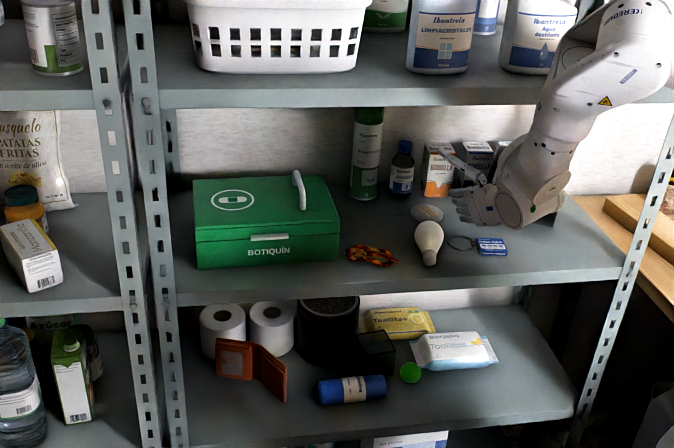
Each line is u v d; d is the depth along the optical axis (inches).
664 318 80.97
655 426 62.05
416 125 61.85
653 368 85.38
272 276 49.65
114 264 49.83
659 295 55.02
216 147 59.54
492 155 60.43
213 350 63.61
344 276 50.16
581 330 79.54
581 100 34.96
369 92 42.04
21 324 65.51
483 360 64.05
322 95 41.60
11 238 46.95
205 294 47.77
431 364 63.30
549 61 45.39
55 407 58.13
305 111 59.25
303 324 62.84
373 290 50.23
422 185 62.08
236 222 48.75
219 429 57.07
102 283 47.76
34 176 53.17
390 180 61.14
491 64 47.54
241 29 40.87
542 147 39.83
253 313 64.66
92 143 57.38
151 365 50.15
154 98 39.73
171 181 59.78
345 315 61.67
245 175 61.44
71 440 55.22
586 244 56.04
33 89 38.50
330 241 50.90
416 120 61.59
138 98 39.57
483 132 63.46
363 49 48.93
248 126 59.04
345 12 41.46
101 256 50.62
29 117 51.25
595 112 35.46
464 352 64.02
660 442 39.58
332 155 61.94
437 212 58.58
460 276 51.04
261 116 58.78
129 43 37.87
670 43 32.36
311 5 40.36
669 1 59.89
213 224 48.33
